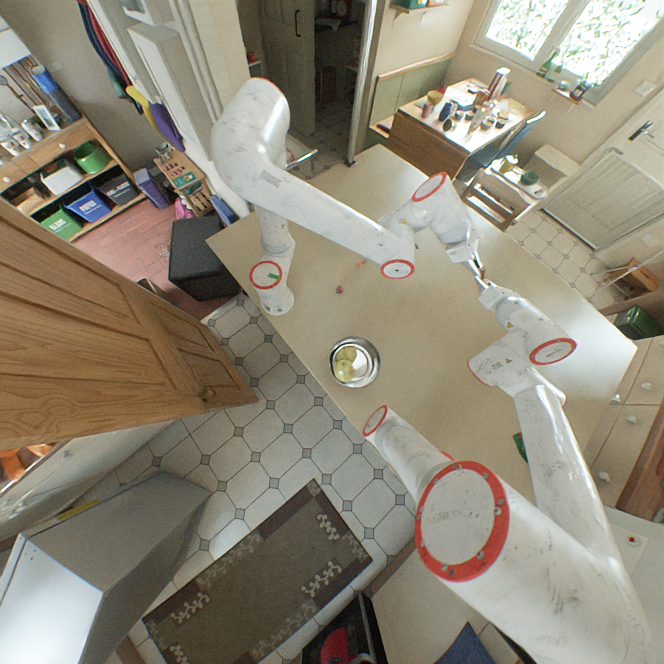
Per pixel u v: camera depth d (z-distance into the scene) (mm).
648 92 1223
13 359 337
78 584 601
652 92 1207
